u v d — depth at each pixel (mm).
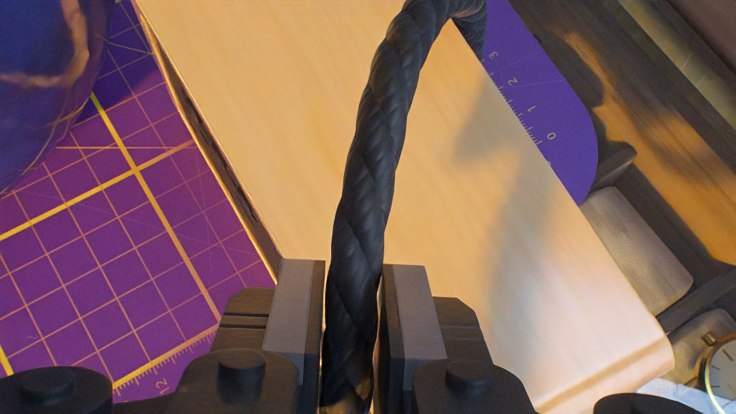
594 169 257
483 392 96
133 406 99
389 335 112
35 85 190
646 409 92
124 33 266
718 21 277
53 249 244
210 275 243
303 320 114
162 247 245
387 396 109
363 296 131
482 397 95
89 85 219
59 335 237
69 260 243
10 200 248
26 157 207
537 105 263
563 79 266
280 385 95
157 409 99
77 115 224
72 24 193
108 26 219
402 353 107
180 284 242
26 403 89
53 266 242
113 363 235
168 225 247
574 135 261
